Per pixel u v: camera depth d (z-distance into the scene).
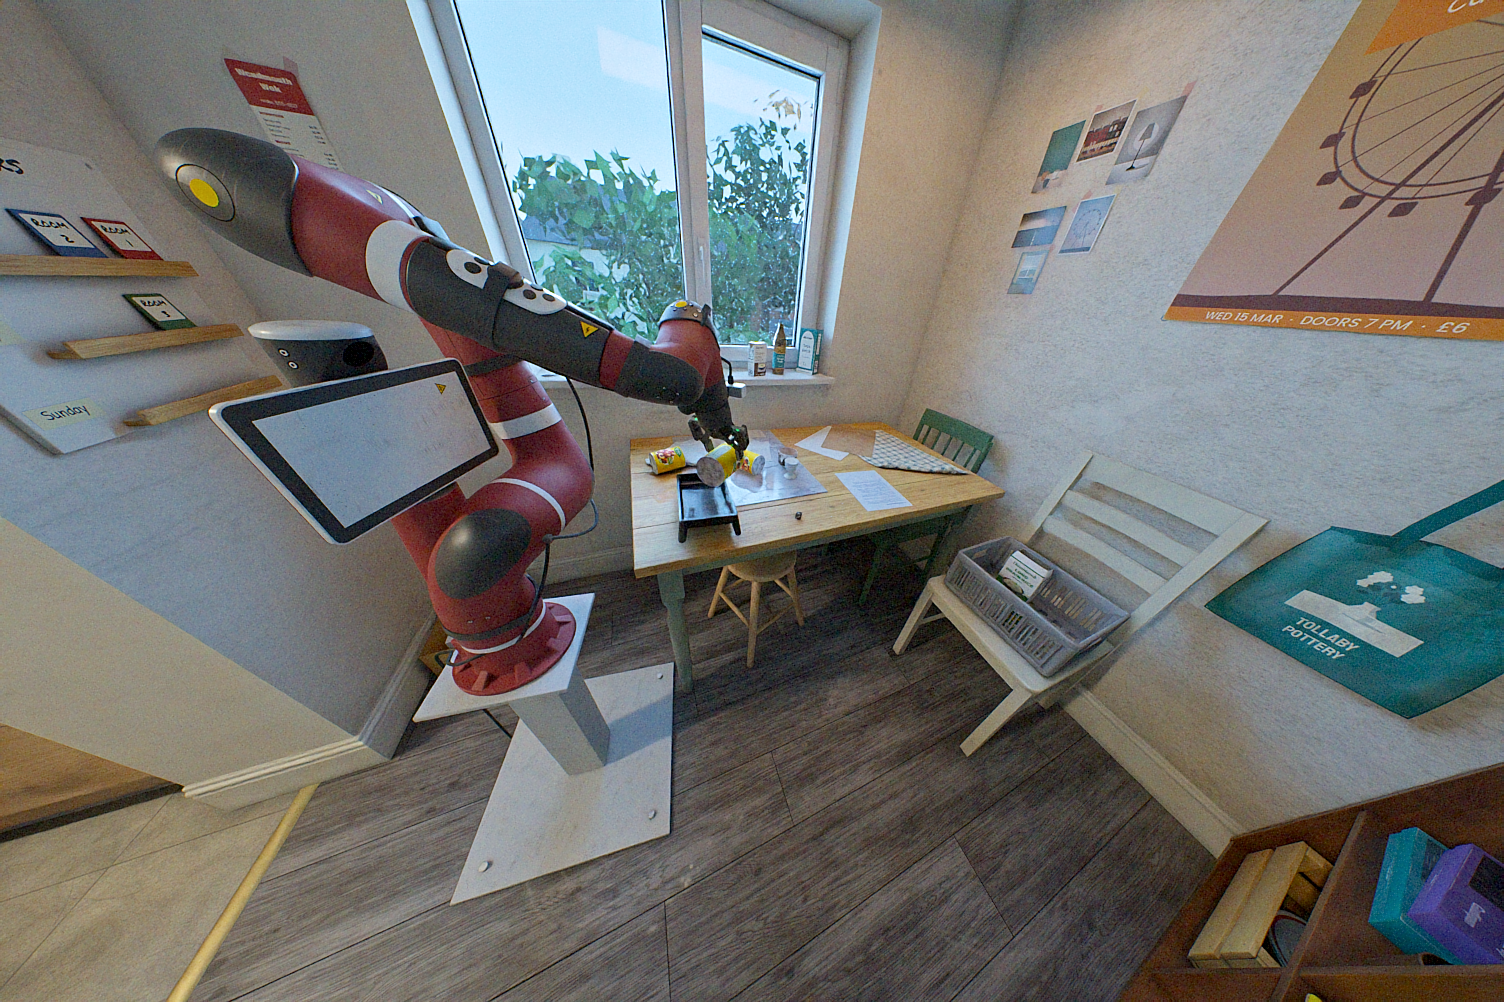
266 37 0.653
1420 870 0.569
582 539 1.508
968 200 1.328
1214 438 0.832
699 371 0.465
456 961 0.691
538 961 0.698
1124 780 1.065
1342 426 0.675
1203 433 0.848
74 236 0.552
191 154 0.269
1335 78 0.633
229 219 0.285
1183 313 0.848
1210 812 0.922
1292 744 0.785
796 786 0.986
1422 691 0.618
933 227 1.359
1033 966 0.742
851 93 1.124
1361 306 0.638
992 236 1.262
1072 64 0.982
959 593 1.089
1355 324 0.645
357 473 0.368
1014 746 1.125
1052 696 1.202
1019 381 1.246
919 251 1.391
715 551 0.796
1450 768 0.621
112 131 0.630
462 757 0.980
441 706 0.570
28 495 0.486
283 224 0.290
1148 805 1.013
